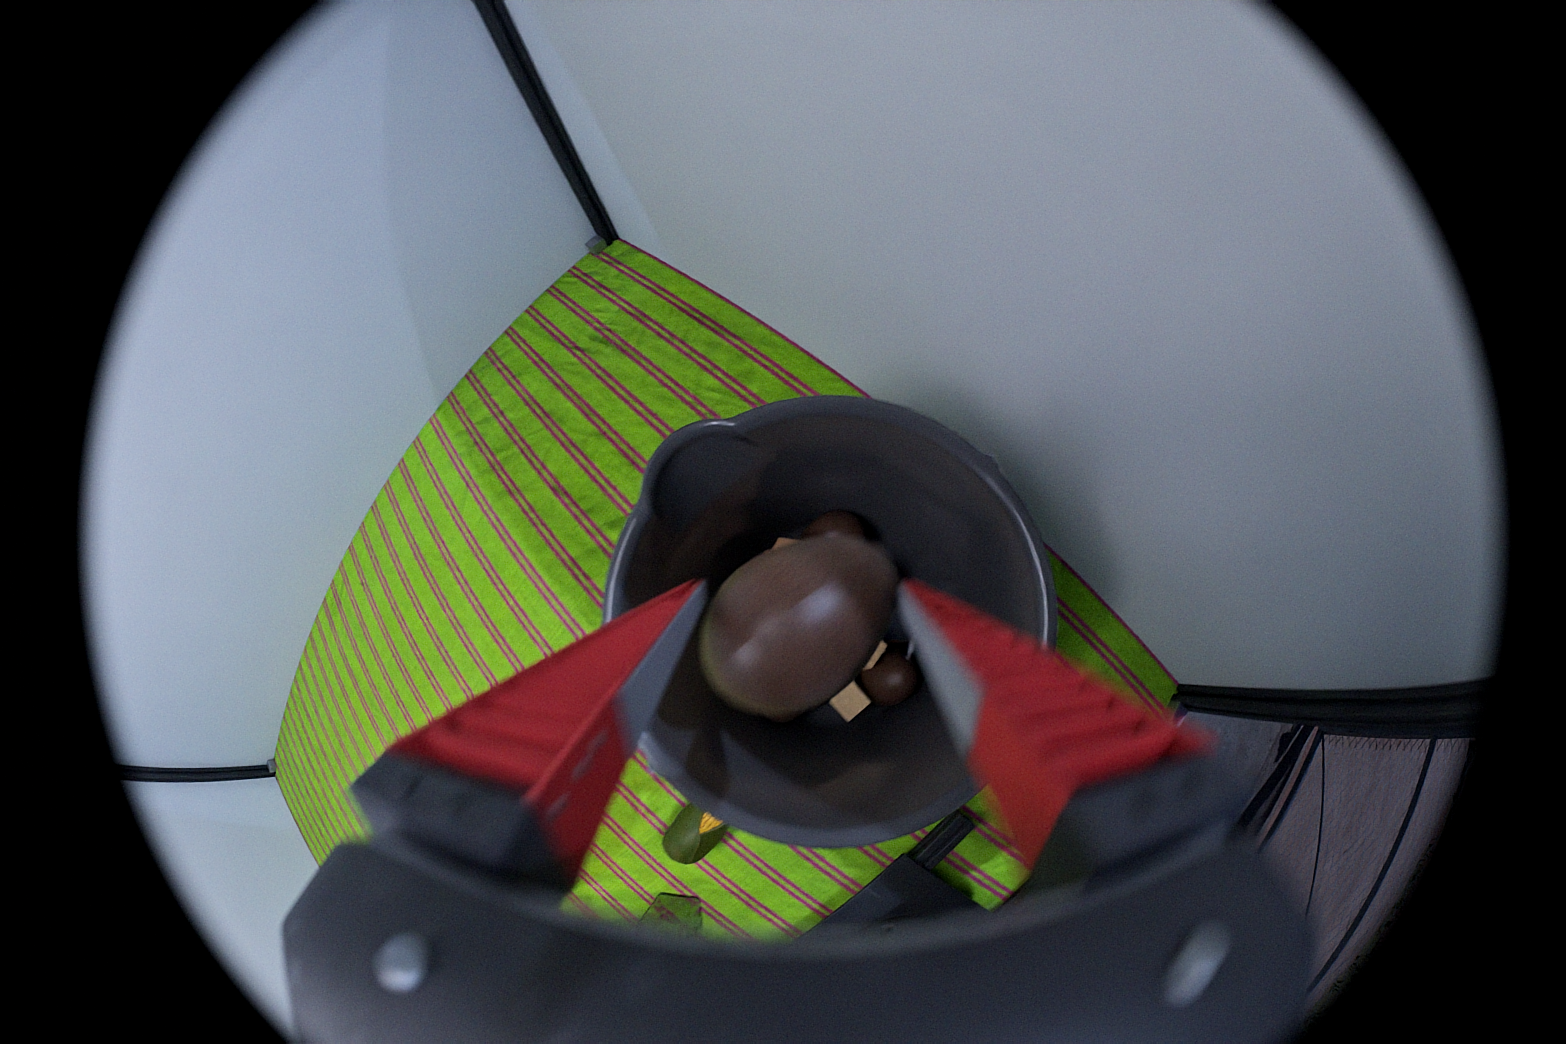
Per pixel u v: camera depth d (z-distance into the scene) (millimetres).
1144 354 233
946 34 131
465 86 279
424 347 571
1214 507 263
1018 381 366
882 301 417
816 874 480
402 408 605
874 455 396
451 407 675
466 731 67
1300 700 244
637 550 342
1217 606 327
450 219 446
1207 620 355
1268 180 73
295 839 462
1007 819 64
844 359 576
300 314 315
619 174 507
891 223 314
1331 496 146
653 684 103
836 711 521
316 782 531
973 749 84
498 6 182
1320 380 117
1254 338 147
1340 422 116
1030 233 230
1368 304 59
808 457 410
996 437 463
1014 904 423
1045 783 54
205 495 260
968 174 223
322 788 528
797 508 504
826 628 141
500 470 633
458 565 605
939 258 313
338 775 535
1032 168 185
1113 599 504
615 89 322
